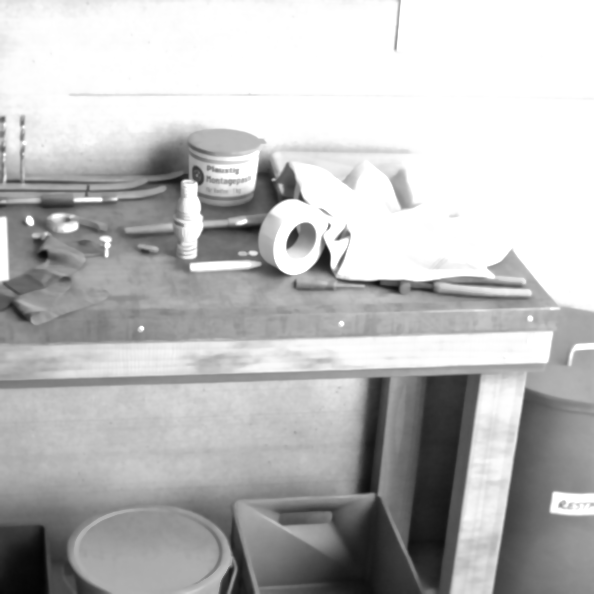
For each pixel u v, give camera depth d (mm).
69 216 2402
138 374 2144
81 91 2556
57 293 2152
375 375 2235
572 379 2581
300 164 2378
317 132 2675
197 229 2285
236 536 2782
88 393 2816
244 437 2926
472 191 2515
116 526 2661
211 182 2501
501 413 2347
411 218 2405
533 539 2695
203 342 2142
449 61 2665
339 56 2620
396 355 2215
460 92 2695
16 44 2497
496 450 2376
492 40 2663
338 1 2576
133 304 2143
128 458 2895
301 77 2624
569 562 2707
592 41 2701
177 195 2556
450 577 2481
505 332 2236
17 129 2563
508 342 2244
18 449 2839
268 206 2536
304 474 2992
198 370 2161
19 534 2706
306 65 2616
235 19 2554
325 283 2228
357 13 2592
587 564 2719
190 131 2627
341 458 2992
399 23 2609
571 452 2597
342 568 2945
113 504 2935
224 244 2370
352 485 3026
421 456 3028
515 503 2684
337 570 2945
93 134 2594
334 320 2162
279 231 2223
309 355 2186
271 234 2233
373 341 2197
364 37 2614
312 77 2628
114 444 2876
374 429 2977
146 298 2165
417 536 3116
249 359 2169
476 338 2229
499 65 2687
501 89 2708
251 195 2549
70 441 2854
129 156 2625
